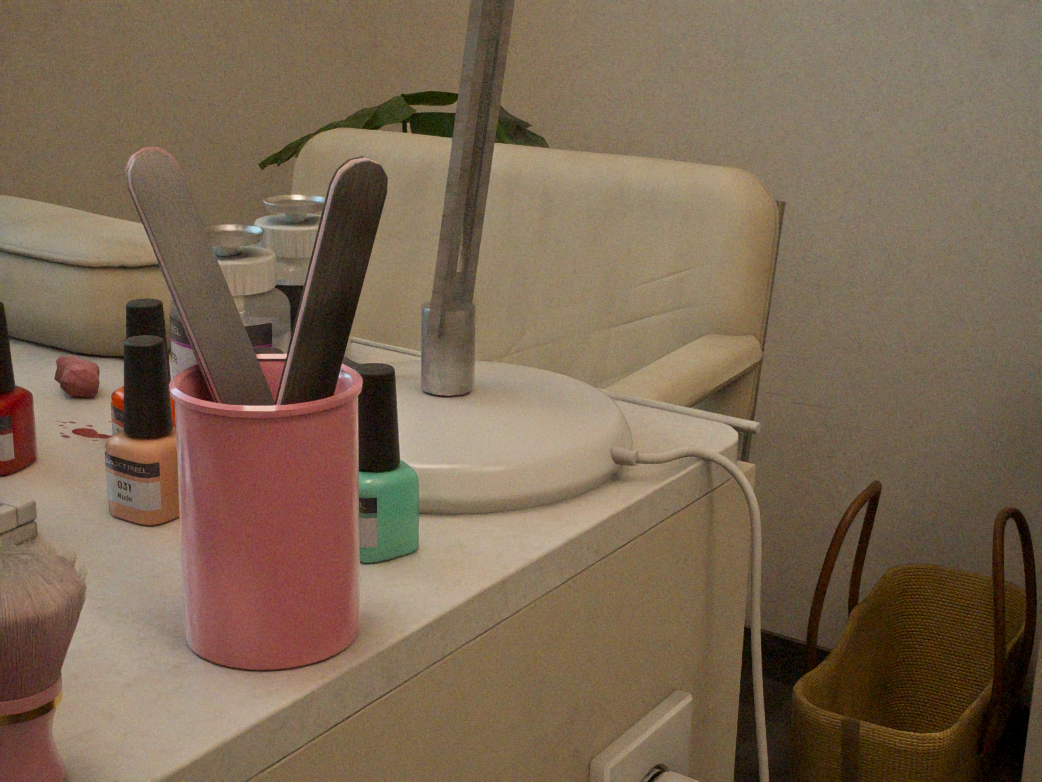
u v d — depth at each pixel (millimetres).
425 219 1513
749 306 1367
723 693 813
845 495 2046
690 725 757
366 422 600
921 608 1905
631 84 2084
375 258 1545
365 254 489
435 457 665
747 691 2134
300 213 852
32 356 884
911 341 1943
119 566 602
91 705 496
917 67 1857
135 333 692
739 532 791
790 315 2030
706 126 2035
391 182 1532
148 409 634
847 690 1776
